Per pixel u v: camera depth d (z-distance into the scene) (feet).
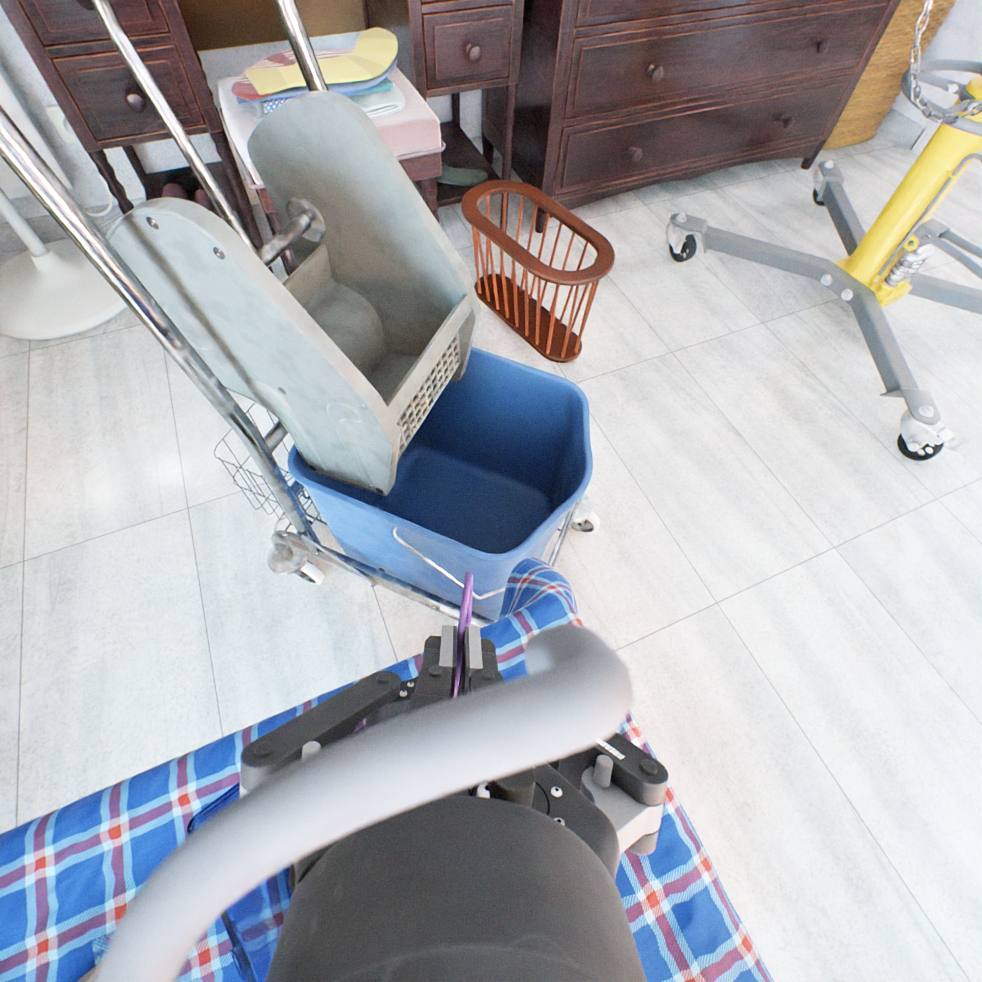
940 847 2.716
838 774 2.877
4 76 3.926
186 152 1.685
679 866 1.015
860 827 2.750
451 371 2.415
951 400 4.372
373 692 0.597
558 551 2.919
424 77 3.934
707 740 2.942
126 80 3.262
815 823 2.752
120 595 3.255
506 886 0.299
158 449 3.832
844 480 3.907
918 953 2.490
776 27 4.637
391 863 0.315
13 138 1.181
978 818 2.791
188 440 3.884
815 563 3.541
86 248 1.361
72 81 3.183
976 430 4.209
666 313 4.814
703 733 2.961
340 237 2.166
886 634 3.300
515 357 4.451
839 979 2.430
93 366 4.229
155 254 1.549
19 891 0.959
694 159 5.400
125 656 3.066
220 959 0.924
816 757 2.917
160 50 3.234
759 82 5.025
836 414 4.245
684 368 4.455
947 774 2.896
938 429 3.785
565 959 0.272
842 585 3.464
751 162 5.787
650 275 5.096
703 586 3.425
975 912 2.580
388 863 0.316
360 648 3.138
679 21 4.278
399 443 1.951
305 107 1.777
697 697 3.061
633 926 0.968
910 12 5.445
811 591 3.434
